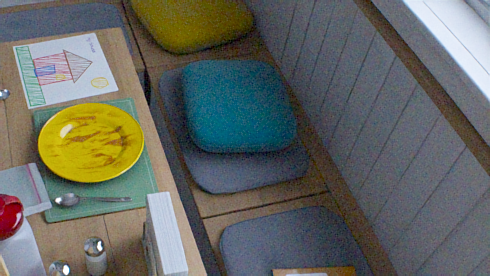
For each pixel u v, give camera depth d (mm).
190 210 1553
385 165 1257
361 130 1337
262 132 1385
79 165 1034
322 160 1498
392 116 1194
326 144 1520
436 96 1030
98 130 1092
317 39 1453
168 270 780
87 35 1293
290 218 1328
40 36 1681
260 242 1274
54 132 1067
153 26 1705
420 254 1185
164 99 1563
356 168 1387
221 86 1449
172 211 844
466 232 1027
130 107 1145
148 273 913
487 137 945
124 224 972
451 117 1001
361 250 1296
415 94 1102
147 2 1749
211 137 1370
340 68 1369
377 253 1323
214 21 1708
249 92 1448
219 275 1370
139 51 1859
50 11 1769
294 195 1416
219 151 1399
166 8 1719
